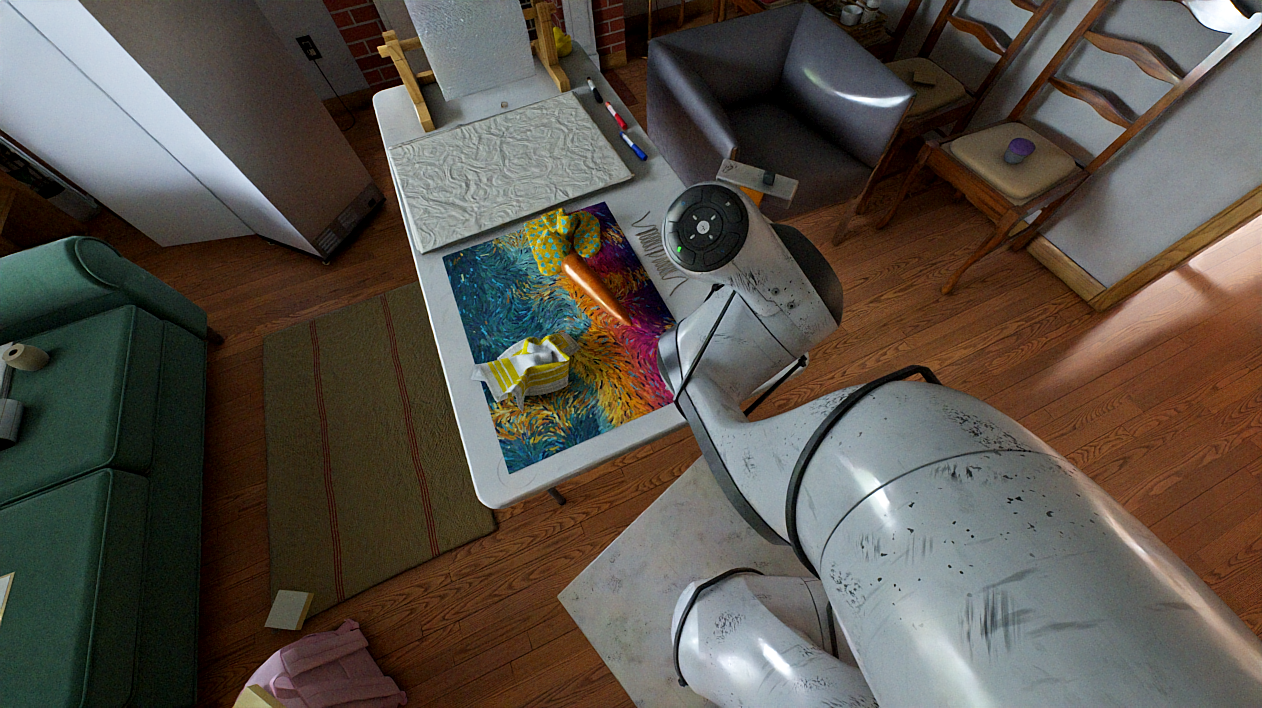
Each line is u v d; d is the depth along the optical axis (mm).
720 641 388
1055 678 109
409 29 2220
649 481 1590
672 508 815
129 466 1297
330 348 1901
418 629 1393
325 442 1697
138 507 1261
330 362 1868
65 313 1491
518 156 1308
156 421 1425
